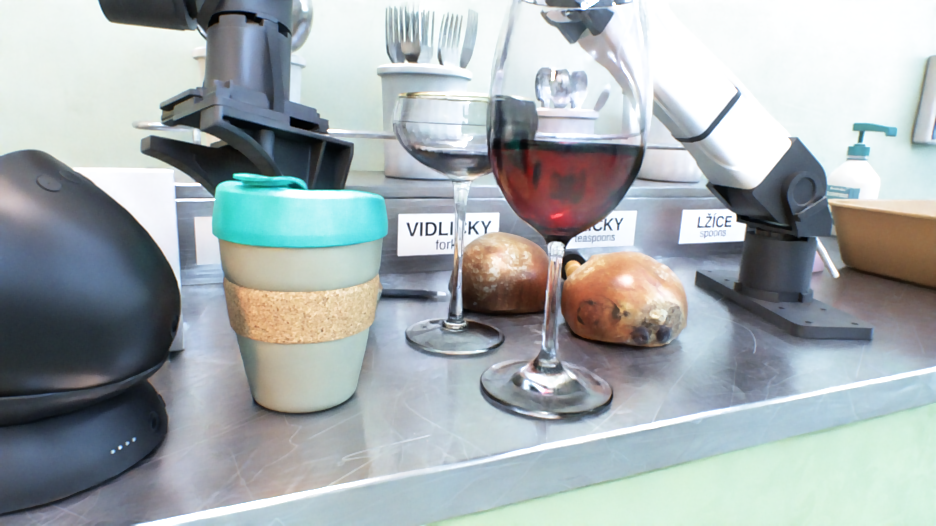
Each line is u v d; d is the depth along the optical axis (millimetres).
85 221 235
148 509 231
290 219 274
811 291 551
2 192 218
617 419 323
